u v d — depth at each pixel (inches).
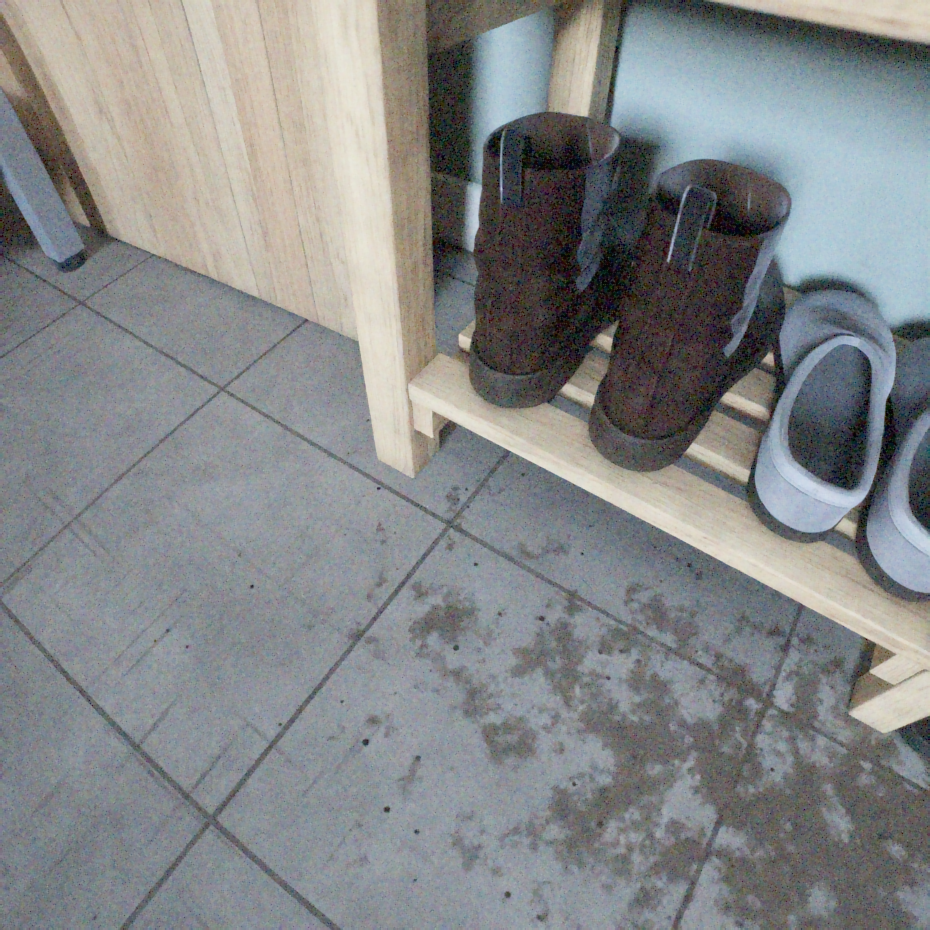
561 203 12.97
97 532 20.89
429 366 19.13
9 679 17.48
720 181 13.86
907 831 15.20
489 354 16.76
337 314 25.95
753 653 18.53
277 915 14.06
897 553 13.65
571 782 16.26
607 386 15.67
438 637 18.90
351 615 19.29
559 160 15.93
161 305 28.83
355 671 18.17
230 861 14.78
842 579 14.71
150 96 22.19
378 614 19.33
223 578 19.95
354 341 27.08
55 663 17.87
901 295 20.76
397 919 14.10
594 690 17.89
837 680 17.90
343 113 12.51
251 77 18.87
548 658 18.51
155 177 25.95
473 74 24.63
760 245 11.35
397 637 18.87
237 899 14.24
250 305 28.70
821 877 14.57
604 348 20.54
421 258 16.05
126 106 23.39
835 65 17.24
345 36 11.06
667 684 17.97
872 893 14.35
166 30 19.23
